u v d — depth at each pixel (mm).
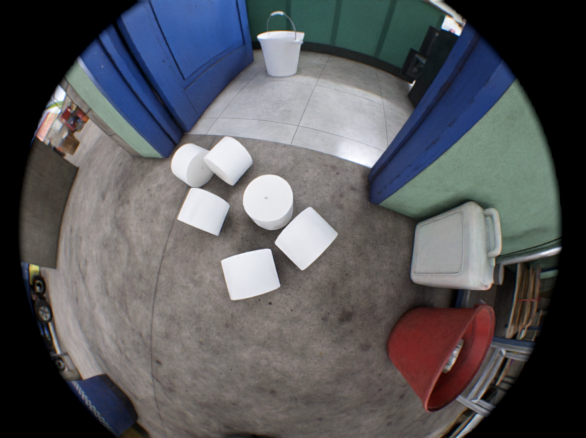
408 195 380
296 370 382
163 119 429
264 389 361
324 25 540
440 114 157
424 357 202
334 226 484
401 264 453
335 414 320
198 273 453
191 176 434
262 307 432
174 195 516
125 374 302
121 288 428
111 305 403
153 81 270
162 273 450
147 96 301
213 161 393
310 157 540
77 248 462
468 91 71
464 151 159
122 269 448
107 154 631
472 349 170
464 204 255
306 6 379
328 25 532
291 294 440
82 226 499
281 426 306
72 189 609
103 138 714
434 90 145
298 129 573
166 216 498
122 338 367
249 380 370
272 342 406
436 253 334
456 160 190
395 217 489
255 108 611
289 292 442
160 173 544
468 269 207
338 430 287
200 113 596
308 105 612
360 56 736
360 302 430
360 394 343
